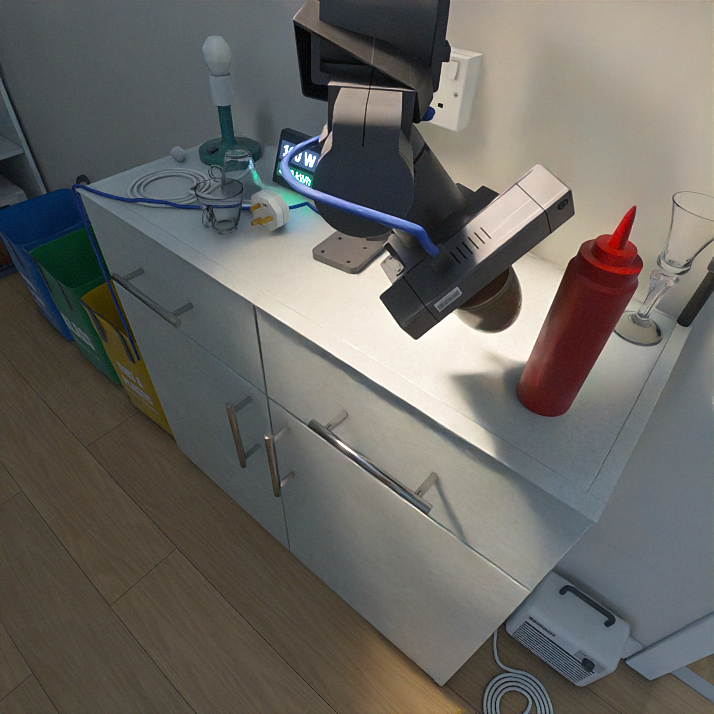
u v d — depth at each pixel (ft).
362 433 1.872
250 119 2.924
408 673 3.307
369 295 1.916
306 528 3.016
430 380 1.612
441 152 2.210
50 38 3.989
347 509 2.398
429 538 1.989
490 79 1.885
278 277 1.973
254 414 2.520
